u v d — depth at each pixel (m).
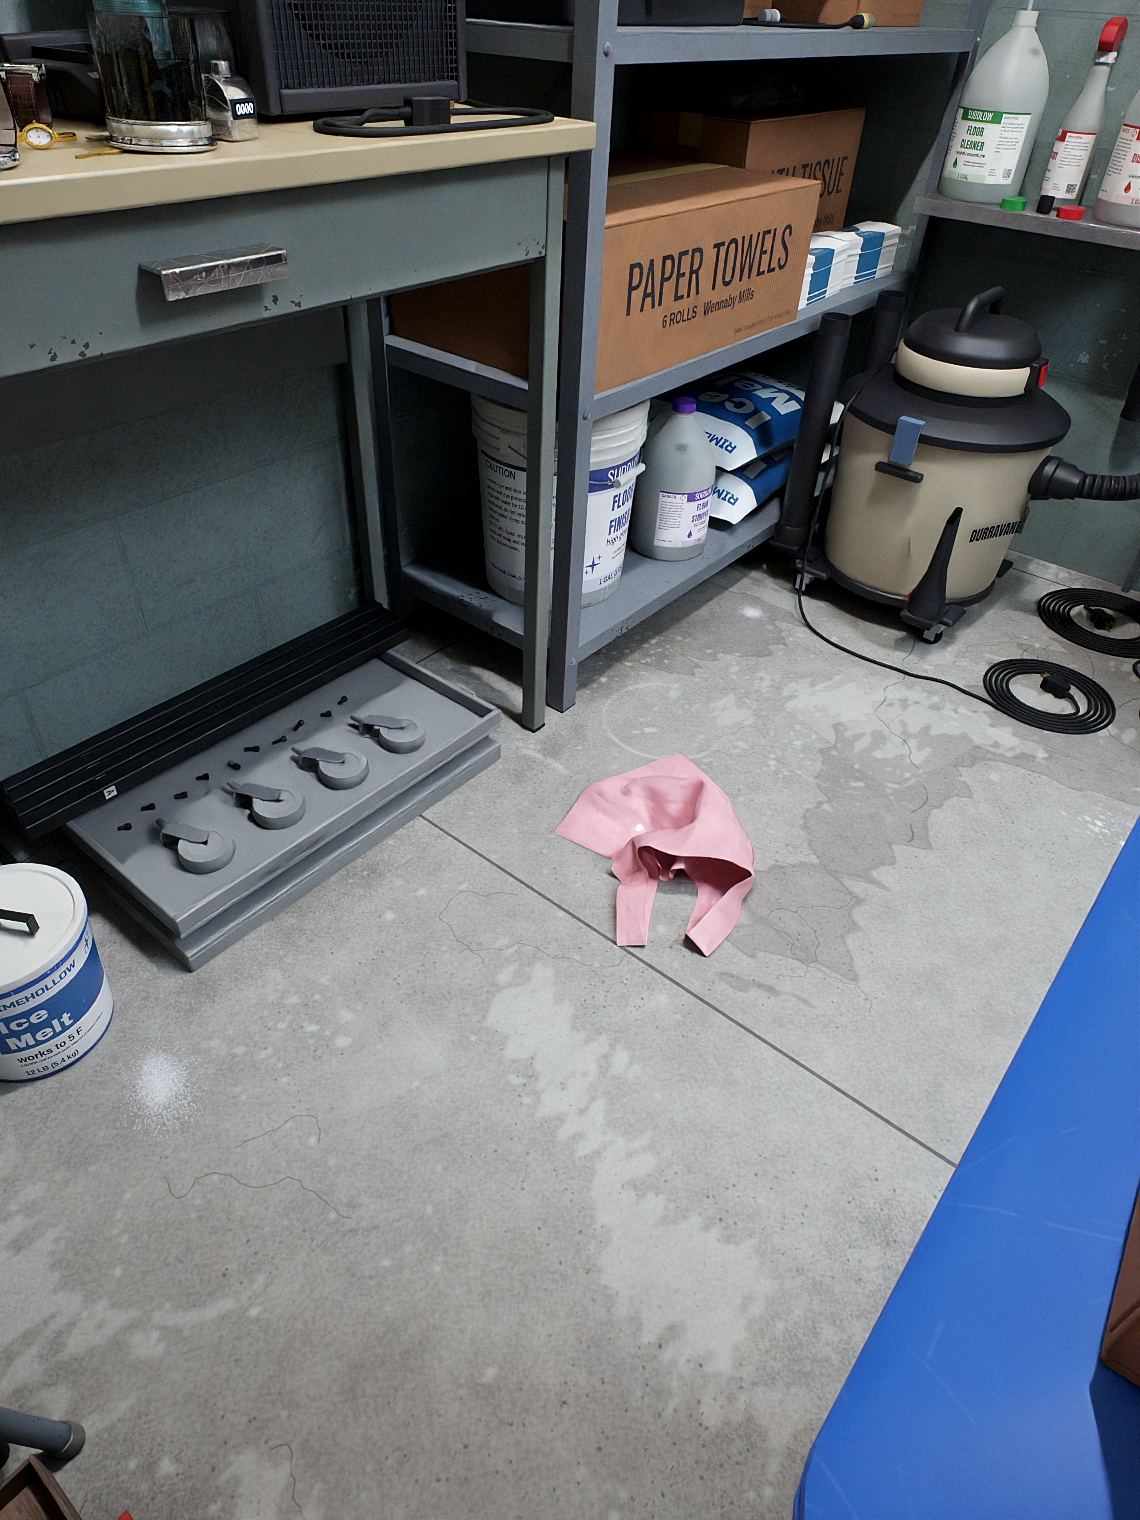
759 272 1.608
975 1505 0.199
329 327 1.464
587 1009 1.227
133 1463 0.838
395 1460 0.848
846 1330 0.946
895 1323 0.237
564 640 1.622
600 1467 0.850
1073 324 1.999
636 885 1.366
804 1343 0.935
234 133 0.868
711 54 1.266
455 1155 1.069
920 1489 0.203
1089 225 1.739
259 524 1.571
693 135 1.755
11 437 1.177
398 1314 0.940
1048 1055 0.295
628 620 1.766
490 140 1.004
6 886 1.105
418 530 1.871
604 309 1.341
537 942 1.309
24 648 1.350
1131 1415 0.202
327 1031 1.186
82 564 1.362
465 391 1.806
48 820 1.279
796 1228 1.021
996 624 2.026
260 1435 0.858
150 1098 1.107
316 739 1.509
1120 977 0.313
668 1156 1.078
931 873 1.443
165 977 1.238
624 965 1.284
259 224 0.879
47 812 1.283
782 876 1.425
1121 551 2.147
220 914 1.279
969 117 1.801
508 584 1.755
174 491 1.425
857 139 2.008
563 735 1.668
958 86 1.904
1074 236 1.761
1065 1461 0.200
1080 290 1.963
